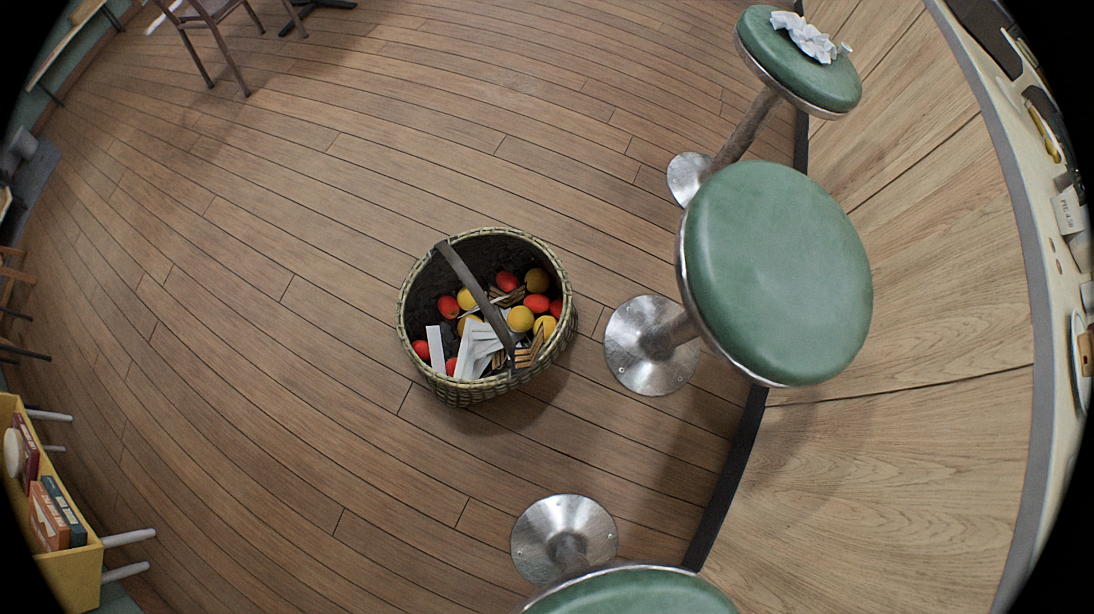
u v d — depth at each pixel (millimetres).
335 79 1349
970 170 415
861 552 421
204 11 855
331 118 1289
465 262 1080
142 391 968
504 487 995
